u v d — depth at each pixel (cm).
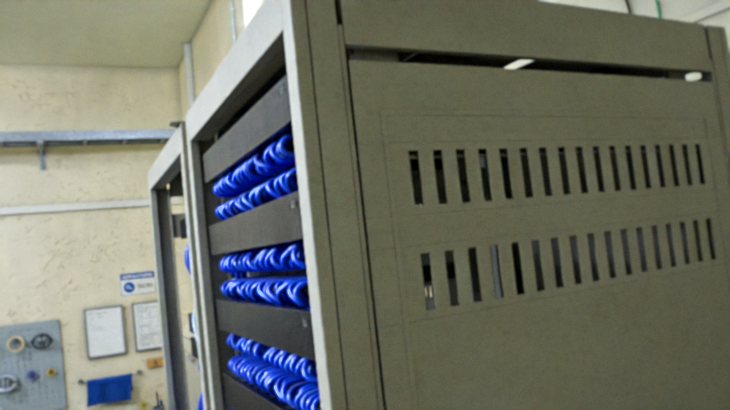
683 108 77.6
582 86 69.4
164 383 411.9
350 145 55.1
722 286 77.1
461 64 89.4
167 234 155.6
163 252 154.6
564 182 115.4
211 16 337.3
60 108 401.9
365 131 55.8
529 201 63.8
